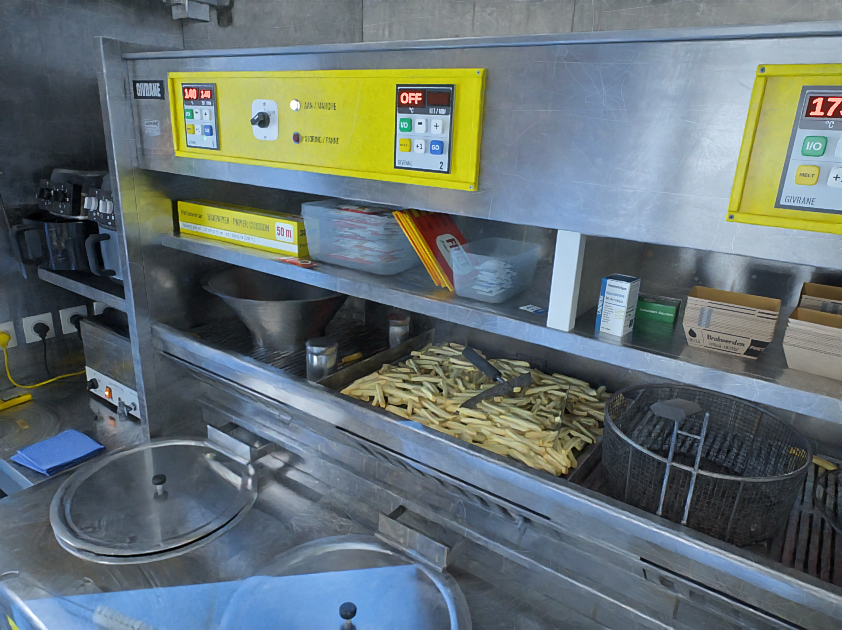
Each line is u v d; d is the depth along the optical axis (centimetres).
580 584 104.7
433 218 115.0
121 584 110.7
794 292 107.1
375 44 90.7
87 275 172.7
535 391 125.5
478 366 128.0
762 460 107.6
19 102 170.0
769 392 74.6
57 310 191.2
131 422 167.6
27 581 110.5
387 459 126.3
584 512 88.5
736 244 69.2
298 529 127.4
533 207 83.0
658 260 119.6
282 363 140.3
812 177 62.2
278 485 142.2
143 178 140.3
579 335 88.1
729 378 77.0
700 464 105.5
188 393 164.3
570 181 79.0
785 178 64.1
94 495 134.5
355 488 137.6
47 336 189.5
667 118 70.3
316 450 142.6
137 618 103.5
